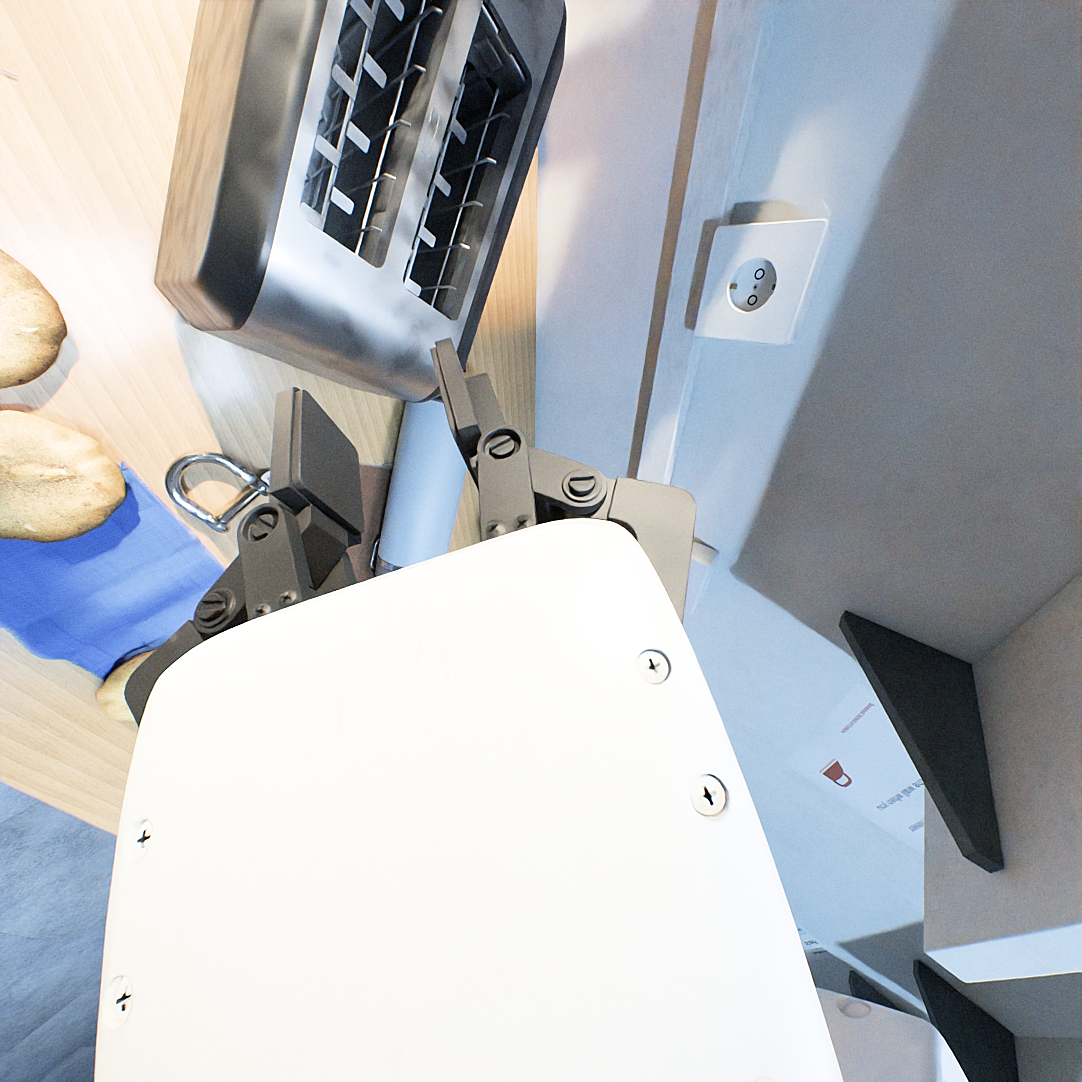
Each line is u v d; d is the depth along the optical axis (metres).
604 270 0.399
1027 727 0.224
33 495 0.212
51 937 0.977
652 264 0.363
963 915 0.199
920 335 0.257
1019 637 0.272
